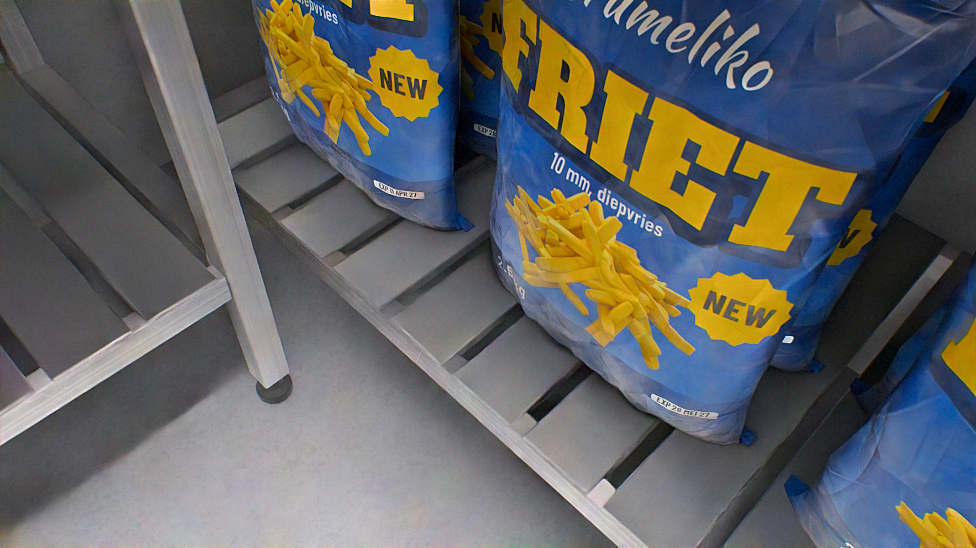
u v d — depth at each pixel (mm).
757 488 790
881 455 430
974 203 683
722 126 387
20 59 809
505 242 586
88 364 603
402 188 652
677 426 564
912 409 400
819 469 565
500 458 800
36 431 800
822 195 383
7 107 780
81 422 808
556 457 562
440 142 620
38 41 846
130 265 659
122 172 731
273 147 764
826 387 610
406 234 694
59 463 779
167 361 858
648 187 435
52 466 777
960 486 383
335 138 665
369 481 779
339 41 585
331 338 885
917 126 347
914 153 447
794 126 367
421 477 783
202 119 549
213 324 891
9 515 745
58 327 617
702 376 509
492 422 595
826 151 367
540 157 492
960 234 708
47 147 746
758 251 422
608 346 541
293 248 706
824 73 346
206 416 817
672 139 410
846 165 368
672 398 532
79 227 684
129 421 811
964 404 370
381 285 656
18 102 785
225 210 614
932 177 697
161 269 658
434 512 761
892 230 720
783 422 588
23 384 584
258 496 765
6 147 744
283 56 648
